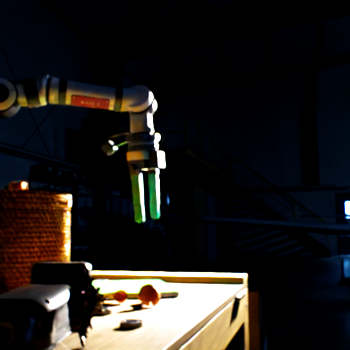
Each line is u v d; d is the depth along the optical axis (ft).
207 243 37.938
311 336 12.265
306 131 54.679
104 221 38.325
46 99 3.036
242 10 40.663
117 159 35.148
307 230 25.600
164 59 50.324
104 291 2.892
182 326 1.983
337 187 51.926
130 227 45.124
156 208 3.307
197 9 40.233
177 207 57.270
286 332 12.774
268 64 54.716
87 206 36.491
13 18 32.568
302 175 54.266
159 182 47.662
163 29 42.648
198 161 37.038
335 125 53.783
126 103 3.118
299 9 39.228
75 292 1.519
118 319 2.154
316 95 54.809
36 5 35.457
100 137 35.828
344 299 18.825
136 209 3.083
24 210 2.467
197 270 33.556
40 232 2.502
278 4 39.794
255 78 56.461
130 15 40.112
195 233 34.590
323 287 22.877
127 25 41.839
